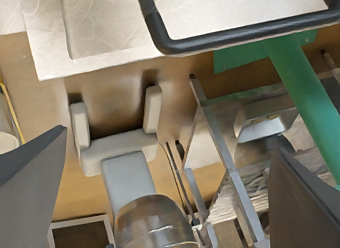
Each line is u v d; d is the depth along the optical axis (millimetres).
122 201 2392
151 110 2353
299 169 124
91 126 2476
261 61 2455
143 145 2530
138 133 2553
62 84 2087
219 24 472
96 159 2480
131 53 525
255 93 2304
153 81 2296
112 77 2160
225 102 2271
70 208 3360
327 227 98
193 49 414
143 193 2422
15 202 106
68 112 2294
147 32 447
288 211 123
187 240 1970
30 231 119
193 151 2655
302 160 2234
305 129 2800
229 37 420
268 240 1915
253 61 2405
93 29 420
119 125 2561
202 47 415
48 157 127
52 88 2089
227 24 476
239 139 2501
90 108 2325
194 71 2335
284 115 2542
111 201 2409
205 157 2787
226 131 2564
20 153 115
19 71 1921
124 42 449
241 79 2551
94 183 3118
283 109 2334
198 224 2113
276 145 2517
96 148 2489
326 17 442
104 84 2188
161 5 421
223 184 2194
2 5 410
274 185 138
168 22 444
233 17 469
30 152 117
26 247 117
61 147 140
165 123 2709
